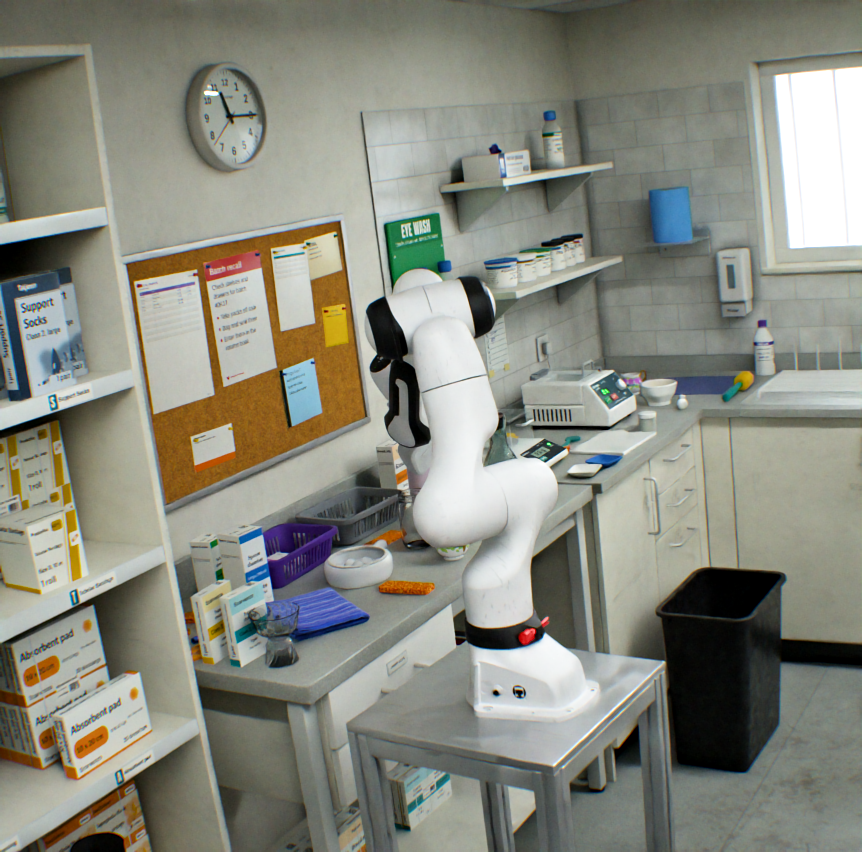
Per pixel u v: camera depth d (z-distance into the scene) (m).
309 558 2.883
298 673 2.308
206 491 2.865
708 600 3.783
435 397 1.930
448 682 2.111
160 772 2.345
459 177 3.875
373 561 2.750
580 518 3.324
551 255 4.175
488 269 3.852
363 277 3.438
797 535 3.984
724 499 4.089
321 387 3.258
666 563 3.811
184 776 2.310
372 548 2.866
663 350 4.703
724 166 4.396
